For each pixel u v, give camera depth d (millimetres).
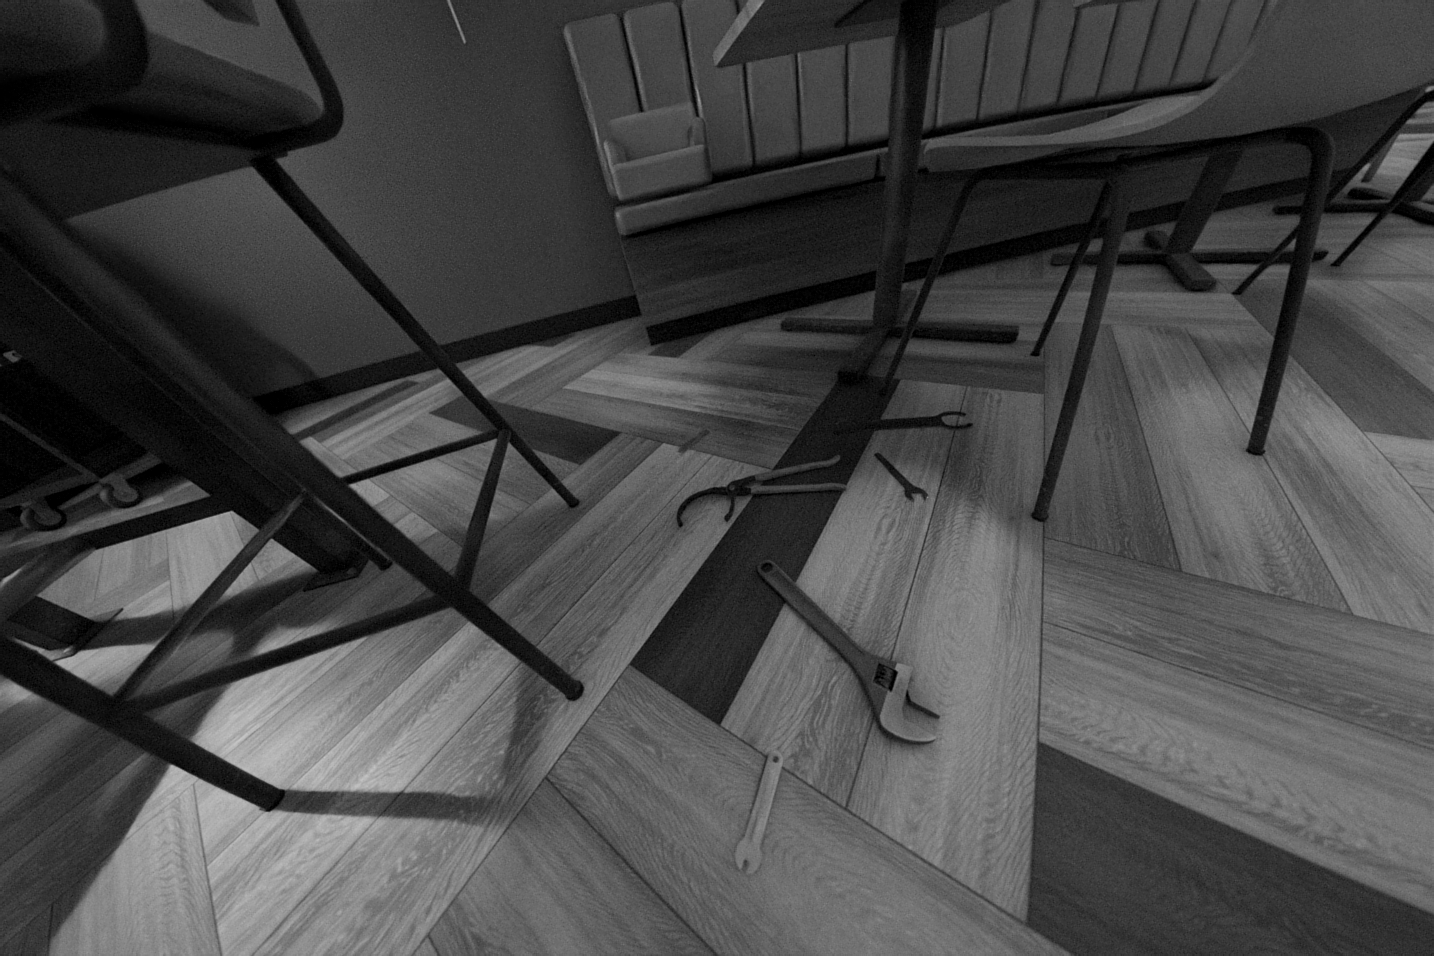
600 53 1184
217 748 509
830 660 467
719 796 383
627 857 358
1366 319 809
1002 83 1434
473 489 913
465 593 364
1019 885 299
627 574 629
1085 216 1467
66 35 168
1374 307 841
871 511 640
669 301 1345
